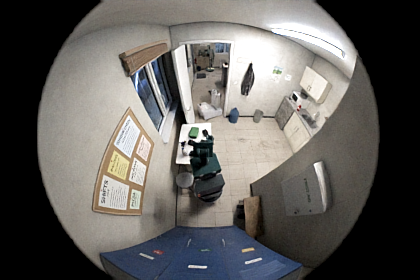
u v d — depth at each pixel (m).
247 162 2.252
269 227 0.962
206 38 1.399
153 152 1.147
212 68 5.284
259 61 1.708
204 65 5.559
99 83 0.356
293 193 0.602
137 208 0.652
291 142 2.296
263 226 1.122
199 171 0.687
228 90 2.363
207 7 0.419
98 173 0.362
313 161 0.552
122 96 0.610
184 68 1.582
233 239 0.751
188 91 2.044
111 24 0.176
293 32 0.494
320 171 0.407
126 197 0.564
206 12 0.571
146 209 0.795
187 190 1.921
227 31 1.268
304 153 0.670
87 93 0.281
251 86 2.236
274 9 0.215
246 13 0.480
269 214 1.069
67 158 0.158
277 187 1.036
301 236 0.375
